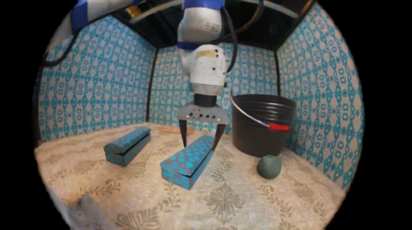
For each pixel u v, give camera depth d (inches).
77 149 5.21
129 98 21.93
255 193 5.38
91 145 7.75
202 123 26.34
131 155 8.37
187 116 8.86
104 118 14.96
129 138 8.97
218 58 6.04
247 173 8.38
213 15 4.02
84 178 2.92
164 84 28.14
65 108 5.09
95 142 8.94
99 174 4.44
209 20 4.24
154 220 2.96
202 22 4.40
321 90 5.58
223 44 22.70
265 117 10.34
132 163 7.94
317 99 6.81
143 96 27.34
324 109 5.30
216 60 6.05
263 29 64.18
